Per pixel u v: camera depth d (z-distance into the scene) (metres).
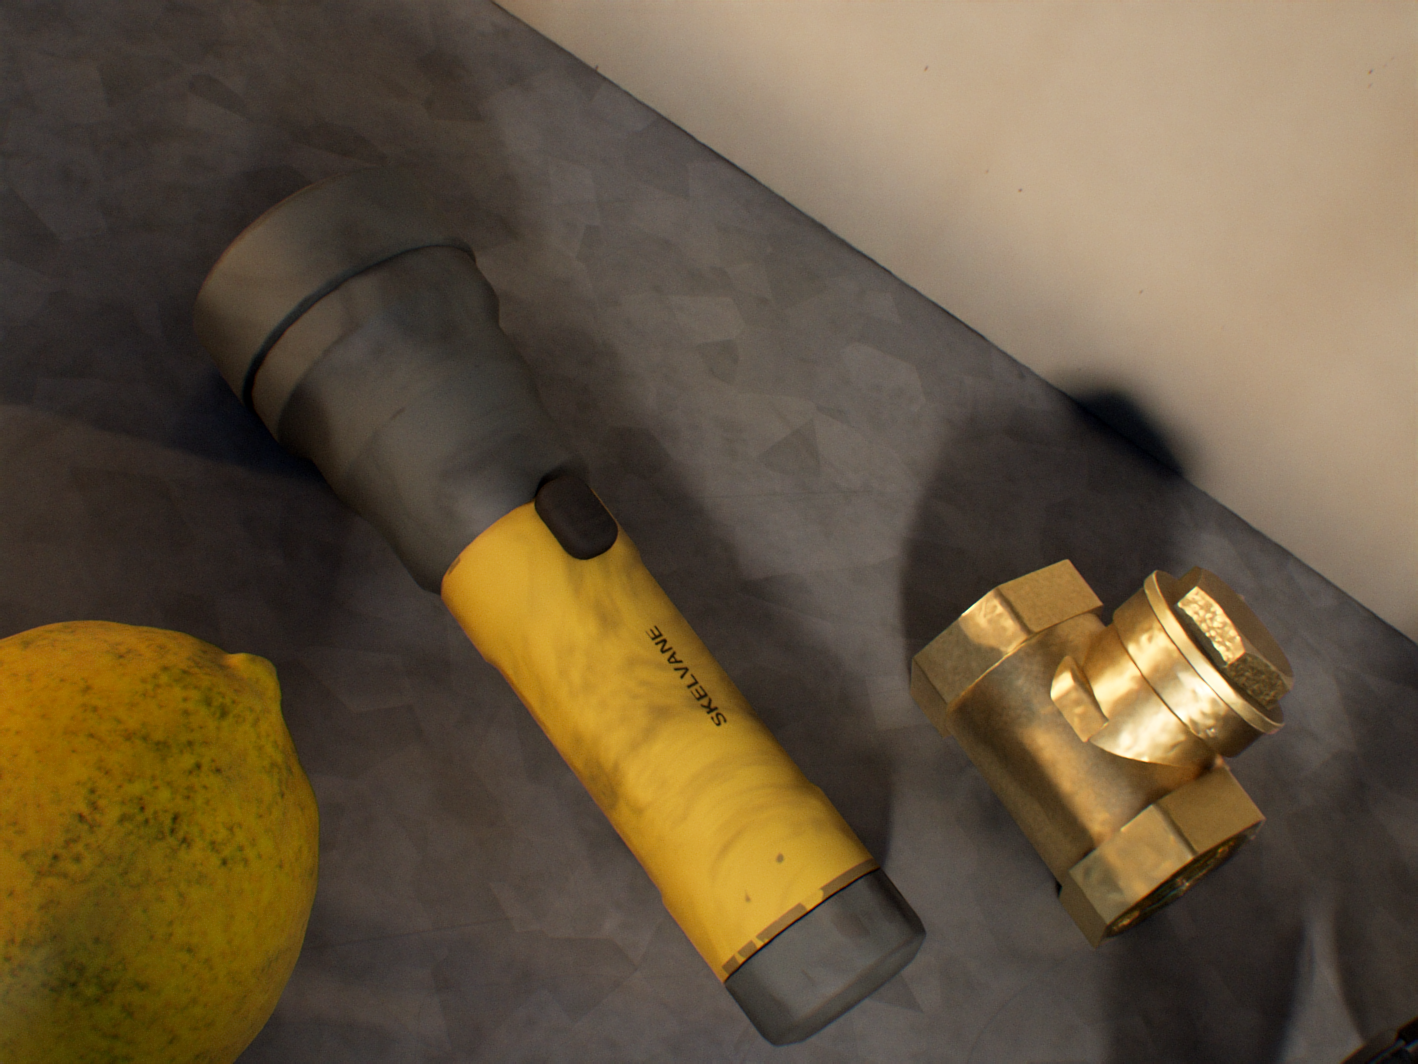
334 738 0.403
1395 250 0.481
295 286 0.406
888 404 0.518
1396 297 0.488
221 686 0.302
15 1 0.491
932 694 0.446
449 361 0.407
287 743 0.311
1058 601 0.442
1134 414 0.539
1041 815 0.431
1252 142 0.483
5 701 0.293
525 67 0.545
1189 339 0.519
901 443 0.512
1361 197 0.478
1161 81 0.485
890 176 0.532
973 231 0.530
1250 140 0.483
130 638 0.307
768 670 0.454
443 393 0.404
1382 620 0.539
